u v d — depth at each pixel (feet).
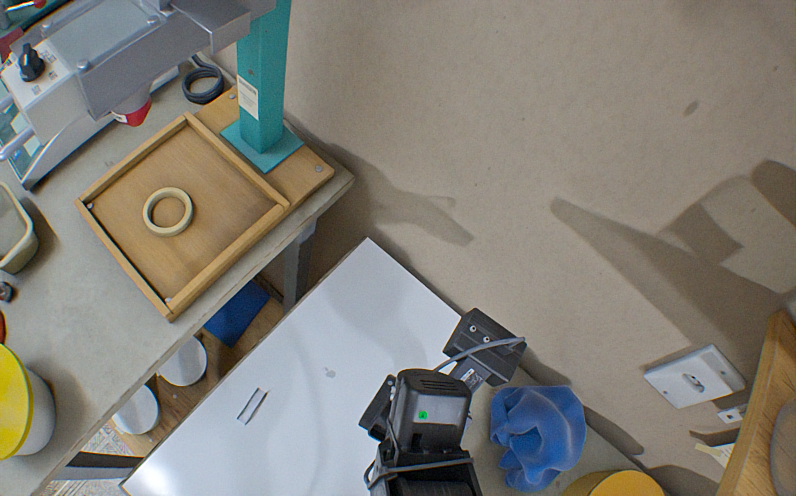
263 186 1.810
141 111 1.146
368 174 2.050
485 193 1.646
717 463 1.674
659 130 1.032
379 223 2.271
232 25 0.928
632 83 1.003
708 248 1.133
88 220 1.588
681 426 1.708
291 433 1.855
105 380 1.451
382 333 2.127
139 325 1.568
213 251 1.703
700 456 1.736
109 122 1.842
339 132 1.976
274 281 4.187
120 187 1.723
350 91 1.743
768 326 1.009
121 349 1.514
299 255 2.532
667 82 0.932
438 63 1.380
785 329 0.950
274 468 1.775
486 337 1.435
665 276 1.313
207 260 1.684
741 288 1.117
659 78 0.941
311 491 1.765
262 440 1.815
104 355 1.488
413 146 1.730
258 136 1.807
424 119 1.594
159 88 2.025
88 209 1.650
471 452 1.978
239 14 0.929
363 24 1.456
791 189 0.835
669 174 1.091
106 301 1.572
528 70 1.189
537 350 2.098
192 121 1.871
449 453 1.195
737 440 0.841
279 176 1.896
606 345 1.733
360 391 1.994
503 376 1.406
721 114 0.877
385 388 1.624
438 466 1.128
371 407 1.635
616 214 1.307
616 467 2.062
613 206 1.296
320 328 2.077
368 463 1.865
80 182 1.740
